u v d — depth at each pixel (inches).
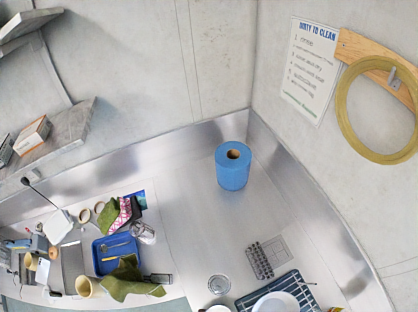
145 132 28.05
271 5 16.96
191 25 18.81
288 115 23.62
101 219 27.00
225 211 30.44
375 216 12.57
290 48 17.82
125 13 14.22
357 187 14.82
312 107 18.40
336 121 15.71
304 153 22.79
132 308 38.35
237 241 26.55
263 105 29.24
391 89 8.18
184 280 22.15
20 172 10.77
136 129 26.81
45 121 14.06
